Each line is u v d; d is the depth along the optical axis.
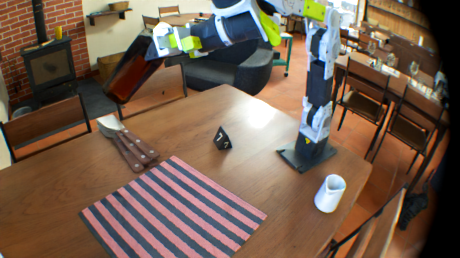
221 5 0.340
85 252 0.483
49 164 0.732
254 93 1.676
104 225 0.549
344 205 0.544
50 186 0.651
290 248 0.470
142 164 0.723
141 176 0.690
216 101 1.045
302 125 0.704
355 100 1.647
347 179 0.623
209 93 1.109
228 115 0.949
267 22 0.367
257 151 0.764
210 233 0.528
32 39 2.599
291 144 0.768
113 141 0.831
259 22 0.348
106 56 3.289
